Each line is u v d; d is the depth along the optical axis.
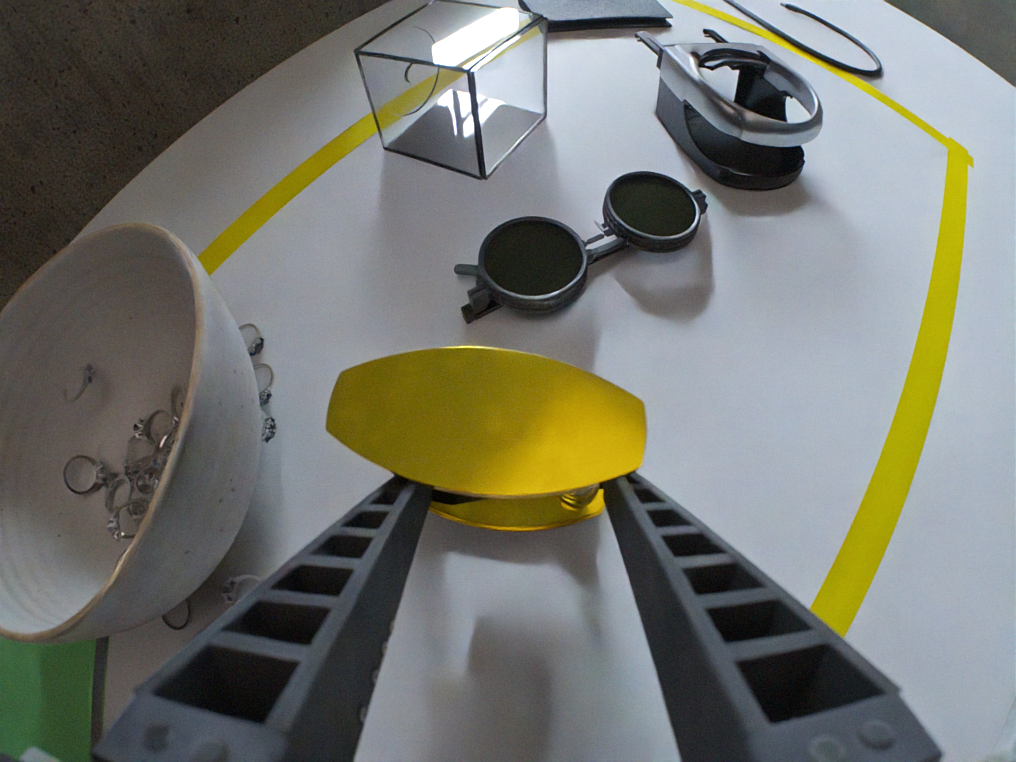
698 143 0.268
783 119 0.261
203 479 0.122
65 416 0.181
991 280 0.230
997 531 0.171
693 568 0.085
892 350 0.214
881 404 0.203
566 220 0.252
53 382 0.173
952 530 0.175
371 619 0.084
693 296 0.230
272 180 0.283
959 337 0.214
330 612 0.072
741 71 0.260
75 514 0.173
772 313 0.225
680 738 0.065
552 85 0.304
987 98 0.335
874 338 0.217
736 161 0.261
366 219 0.261
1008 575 0.161
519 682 0.171
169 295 0.181
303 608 0.073
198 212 0.279
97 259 0.157
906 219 0.250
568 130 0.282
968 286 0.228
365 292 0.241
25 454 0.159
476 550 0.191
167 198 0.290
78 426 0.186
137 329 0.193
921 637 0.158
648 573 0.095
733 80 0.307
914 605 0.165
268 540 0.196
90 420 0.191
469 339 0.227
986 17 1.068
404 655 0.176
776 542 0.184
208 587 0.188
